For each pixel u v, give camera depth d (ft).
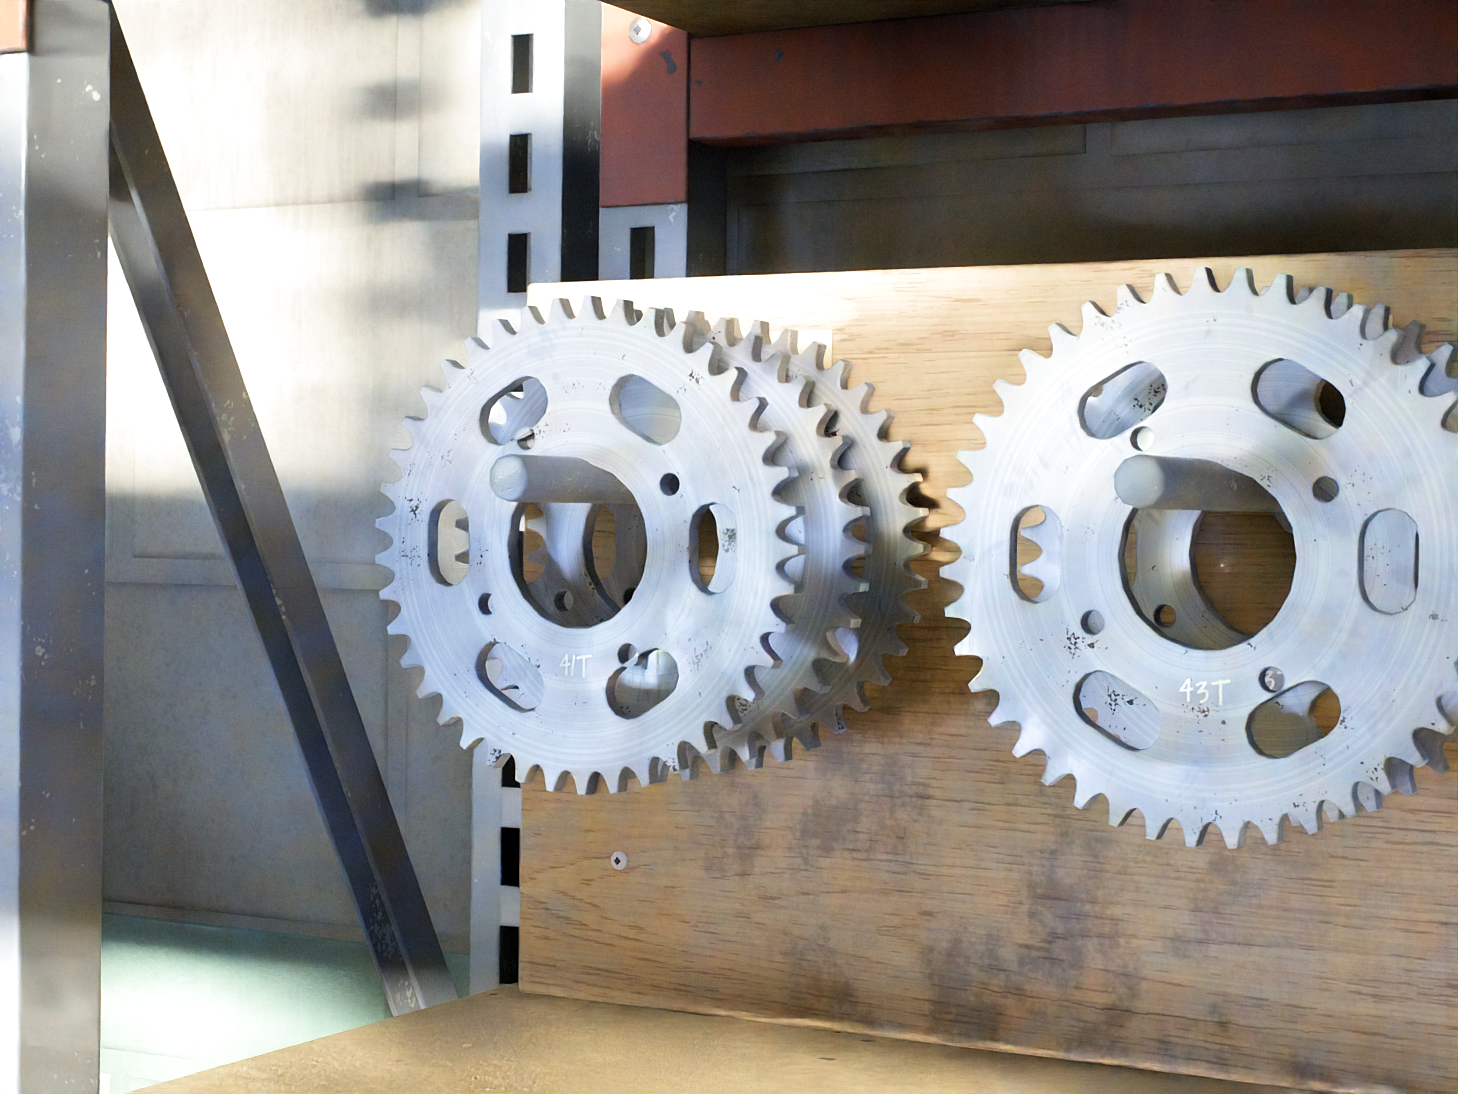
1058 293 3.094
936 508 3.176
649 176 4.011
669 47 3.991
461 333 4.448
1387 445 2.484
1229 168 3.773
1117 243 3.856
